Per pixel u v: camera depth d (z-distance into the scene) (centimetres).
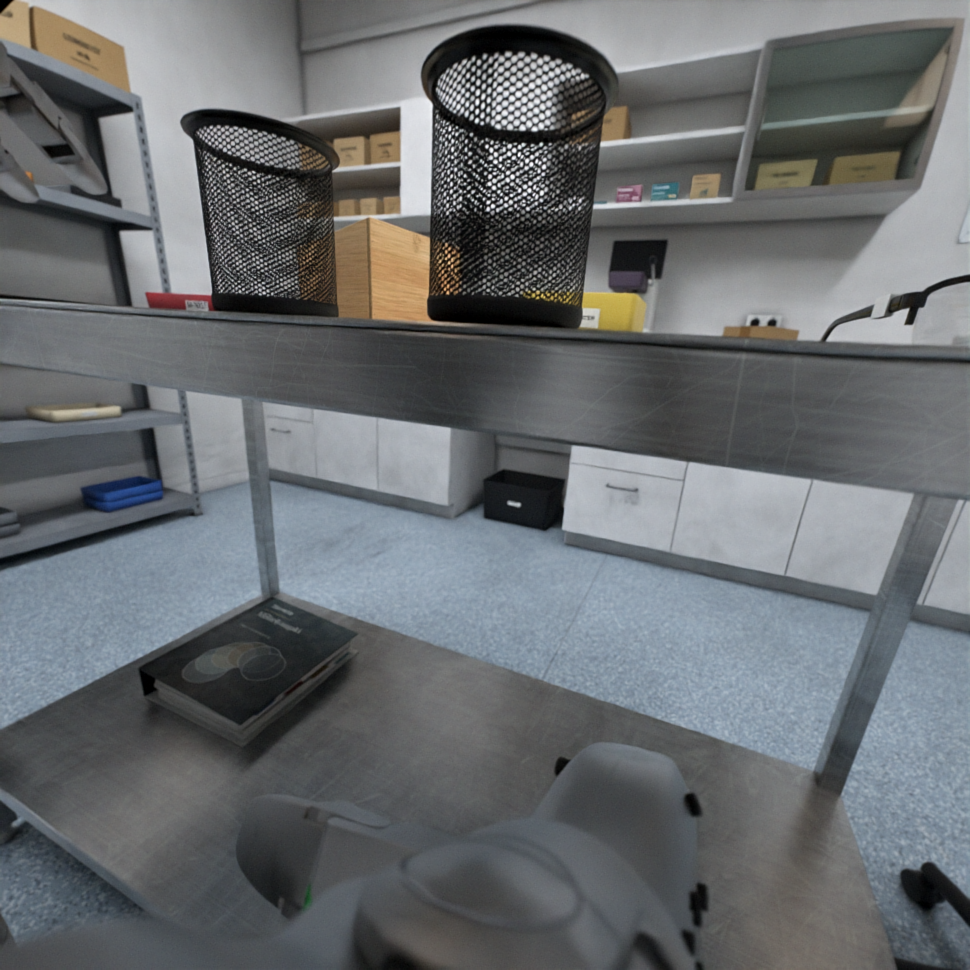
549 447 276.5
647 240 216.7
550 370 18.6
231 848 65.8
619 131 202.8
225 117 25.7
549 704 97.0
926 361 14.1
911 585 68.7
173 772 76.4
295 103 280.3
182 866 63.3
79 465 212.9
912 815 100.8
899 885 86.9
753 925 61.2
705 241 222.5
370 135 247.3
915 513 67.0
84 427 184.8
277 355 23.9
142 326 27.4
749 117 181.1
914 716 130.1
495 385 19.6
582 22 220.0
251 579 177.8
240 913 58.7
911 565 68.1
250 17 248.3
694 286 229.1
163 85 217.7
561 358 18.3
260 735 84.4
